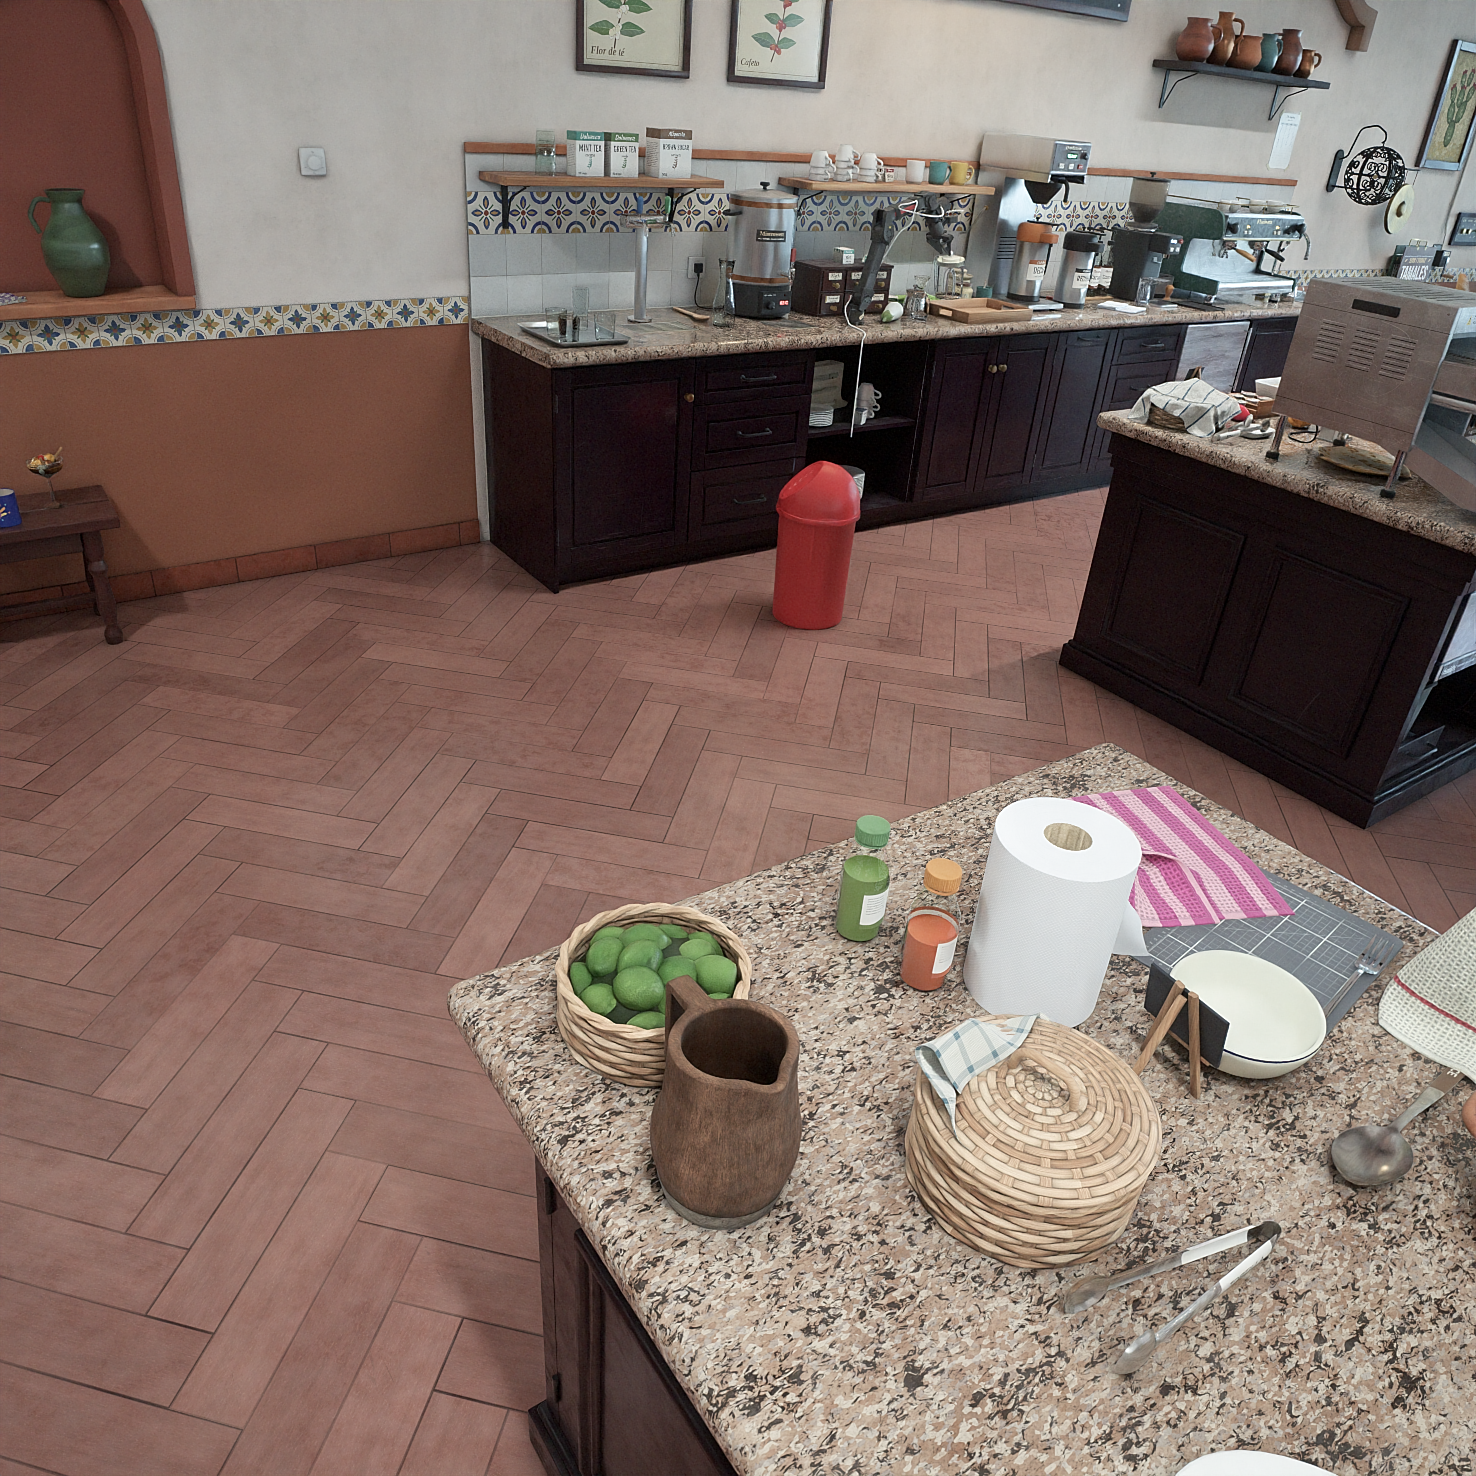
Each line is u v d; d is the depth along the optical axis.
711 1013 0.941
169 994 2.377
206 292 3.722
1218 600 3.485
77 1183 1.962
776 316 4.625
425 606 4.150
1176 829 1.521
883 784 3.294
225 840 2.854
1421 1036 1.198
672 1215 0.956
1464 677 3.577
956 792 3.282
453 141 3.942
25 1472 1.546
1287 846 1.507
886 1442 0.802
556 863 2.866
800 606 4.144
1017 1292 0.913
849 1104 1.075
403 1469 1.596
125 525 3.916
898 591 4.570
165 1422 1.624
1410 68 6.854
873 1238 0.949
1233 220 5.748
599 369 3.962
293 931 2.577
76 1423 1.611
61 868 2.711
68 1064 2.192
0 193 3.444
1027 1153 0.911
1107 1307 0.906
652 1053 1.054
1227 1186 1.017
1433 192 7.641
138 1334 1.736
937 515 5.430
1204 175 6.202
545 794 3.133
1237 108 6.134
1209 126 6.074
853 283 4.765
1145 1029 1.188
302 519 4.269
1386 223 7.262
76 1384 1.660
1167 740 3.638
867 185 4.710
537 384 4.001
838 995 1.204
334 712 3.443
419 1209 1.973
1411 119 7.105
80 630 3.808
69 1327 1.735
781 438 4.571
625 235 4.462
